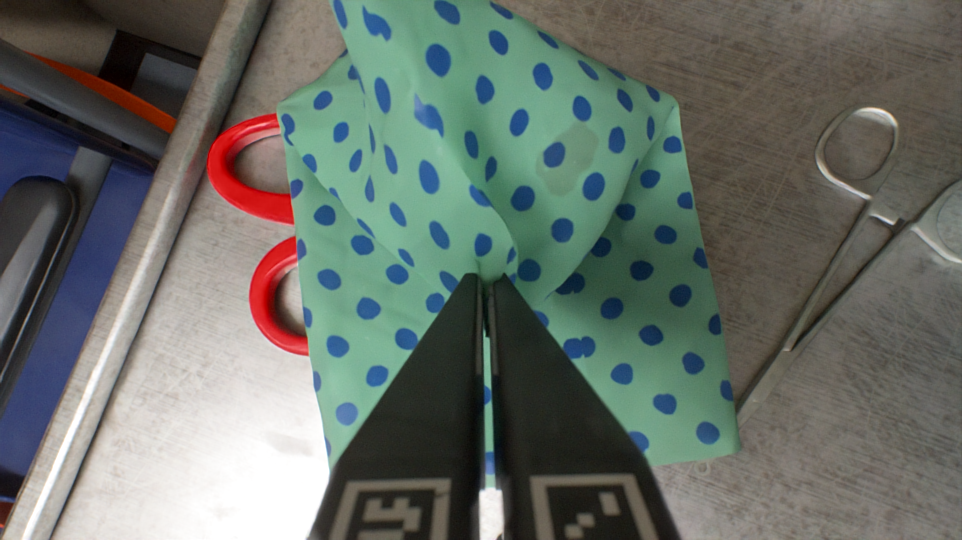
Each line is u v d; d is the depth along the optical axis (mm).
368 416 81
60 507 207
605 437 73
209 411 211
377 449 72
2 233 336
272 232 217
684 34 216
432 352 101
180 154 210
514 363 95
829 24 213
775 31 214
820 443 198
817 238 205
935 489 194
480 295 135
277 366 211
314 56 224
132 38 1028
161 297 217
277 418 209
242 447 209
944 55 209
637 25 217
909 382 198
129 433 212
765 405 200
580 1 220
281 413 209
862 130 208
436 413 80
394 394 86
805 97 211
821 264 204
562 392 85
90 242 538
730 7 216
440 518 60
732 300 204
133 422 212
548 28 219
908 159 206
